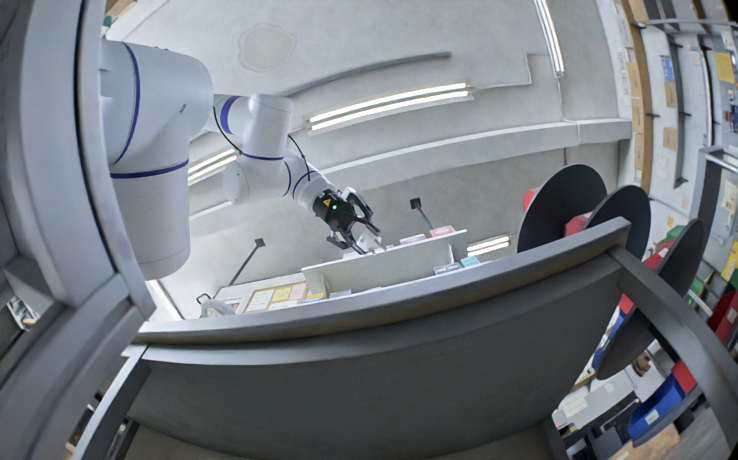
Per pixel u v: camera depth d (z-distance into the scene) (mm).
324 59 1792
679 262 222
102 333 85
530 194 756
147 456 538
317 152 2154
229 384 311
